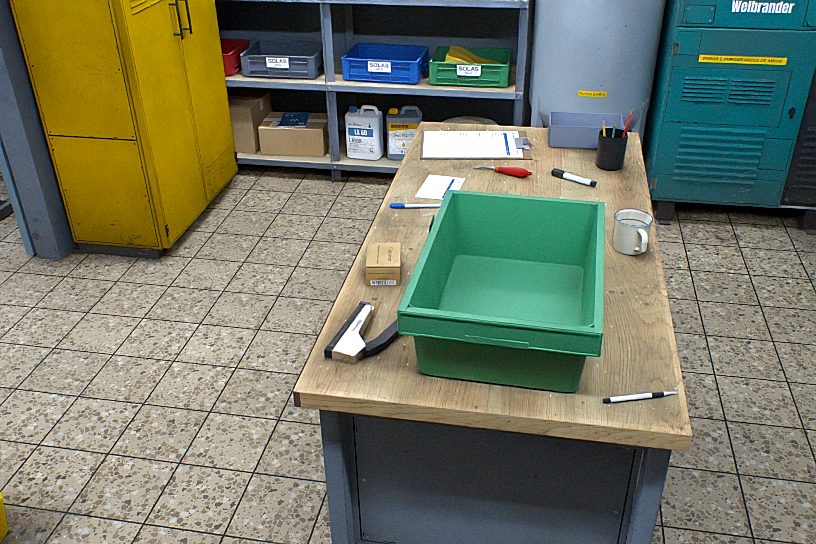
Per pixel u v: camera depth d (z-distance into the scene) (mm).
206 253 3688
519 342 1342
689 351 2991
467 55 4047
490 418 1380
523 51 3805
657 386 1428
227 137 4139
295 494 2407
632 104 3726
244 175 4443
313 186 4304
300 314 3243
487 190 2143
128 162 3390
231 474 2482
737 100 3502
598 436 1356
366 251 1866
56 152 3431
